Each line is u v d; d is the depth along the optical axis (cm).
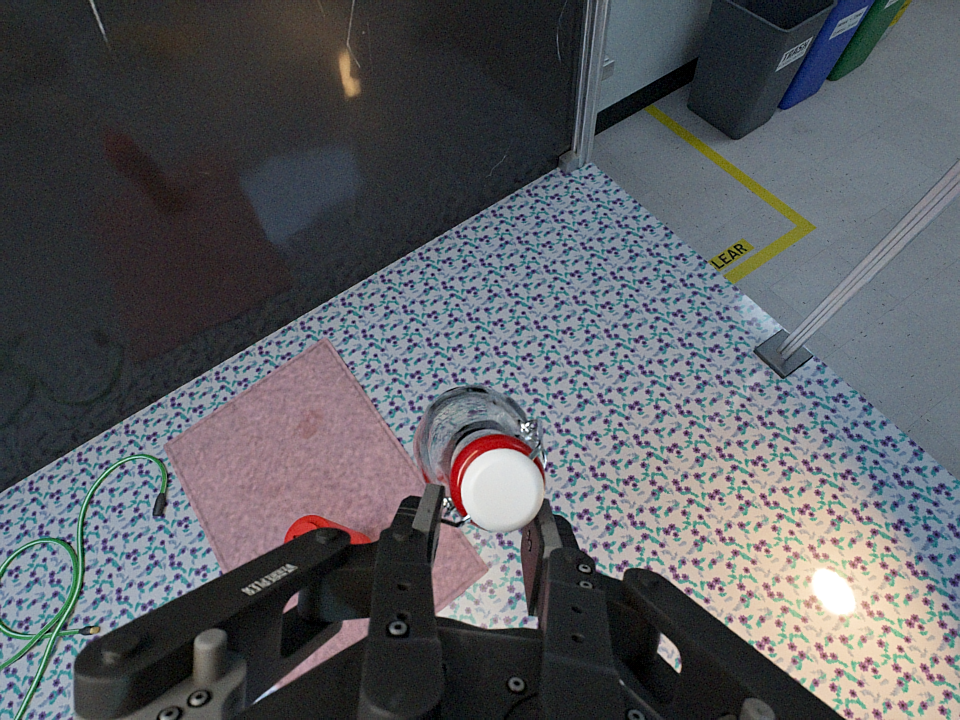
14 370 63.0
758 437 69.7
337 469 73.0
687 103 215.2
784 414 70.7
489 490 13.9
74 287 59.5
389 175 74.0
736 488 67.0
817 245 180.2
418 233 87.0
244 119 56.3
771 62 174.0
